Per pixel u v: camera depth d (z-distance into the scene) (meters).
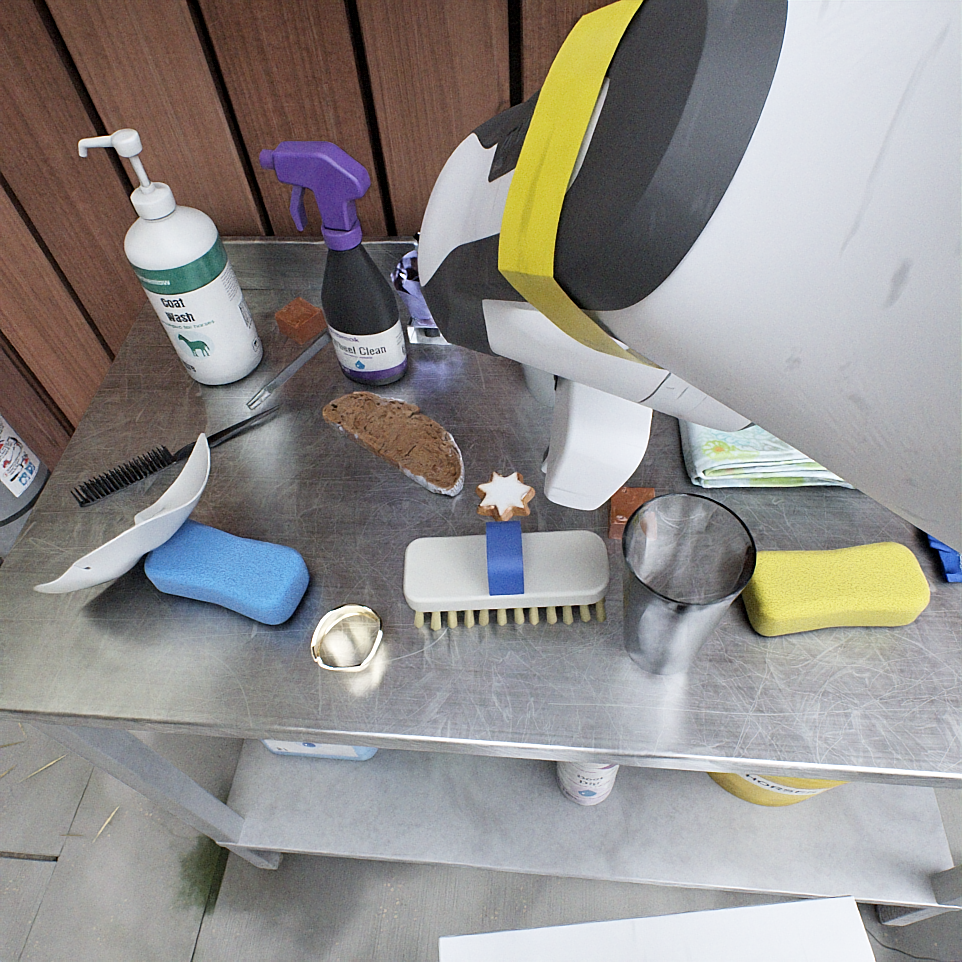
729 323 0.119
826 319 0.103
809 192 0.103
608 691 0.591
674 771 1.157
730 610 0.627
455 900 1.267
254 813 1.159
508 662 0.611
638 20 0.139
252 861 1.255
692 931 0.586
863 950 0.571
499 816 1.134
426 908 1.262
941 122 0.087
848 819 1.101
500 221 0.199
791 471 0.671
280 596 0.617
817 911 0.589
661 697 0.586
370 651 0.625
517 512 0.697
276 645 0.634
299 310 0.863
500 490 0.705
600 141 0.135
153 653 0.637
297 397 0.813
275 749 1.175
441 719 0.586
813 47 0.107
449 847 1.112
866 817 1.101
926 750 0.549
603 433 0.440
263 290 0.931
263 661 0.626
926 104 0.090
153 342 0.884
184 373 0.847
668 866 1.078
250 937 1.253
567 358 0.300
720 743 0.561
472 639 0.626
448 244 0.269
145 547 0.612
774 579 0.592
